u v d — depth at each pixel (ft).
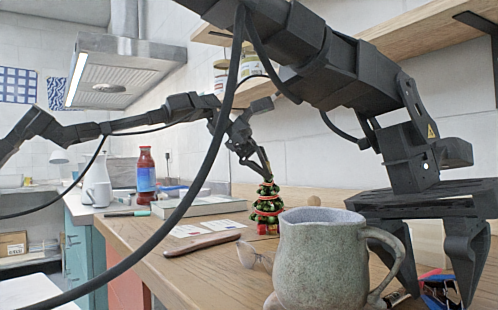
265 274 1.421
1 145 1.765
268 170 2.211
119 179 6.093
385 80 0.931
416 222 1.457
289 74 0.942
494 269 1.329
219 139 0.637
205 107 2.161
